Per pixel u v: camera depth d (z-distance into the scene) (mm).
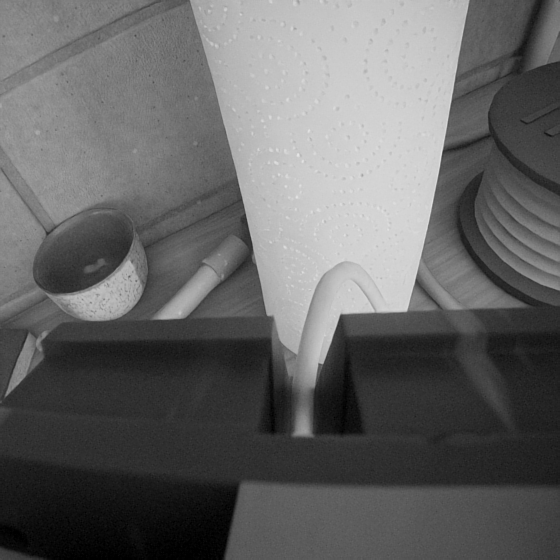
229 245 390
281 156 184
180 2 297
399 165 169
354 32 124
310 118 159
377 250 213
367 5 116
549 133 225
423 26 122
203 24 162
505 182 265
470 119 405
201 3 151
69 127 347
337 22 123
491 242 304
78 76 317
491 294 299
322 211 198
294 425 116
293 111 160
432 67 136
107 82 328
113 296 364
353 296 246
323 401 70
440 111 156
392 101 144
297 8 124
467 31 370
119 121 357
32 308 481
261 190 216
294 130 168
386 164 168
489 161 297
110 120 354
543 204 241
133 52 315
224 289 401
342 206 191
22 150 349
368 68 134
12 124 329
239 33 146
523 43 399
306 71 144
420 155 169
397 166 170
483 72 419
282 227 225
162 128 374
